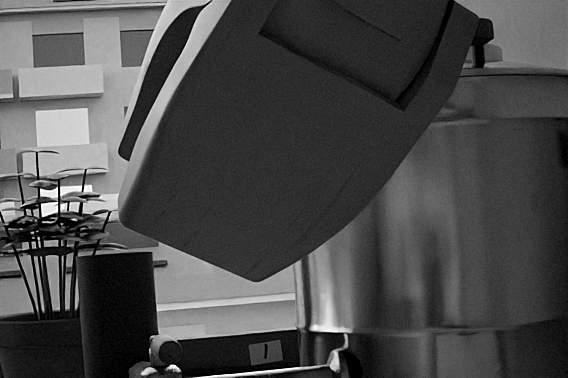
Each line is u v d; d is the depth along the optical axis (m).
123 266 0.800
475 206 0.619
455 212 0.619
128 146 0.406
